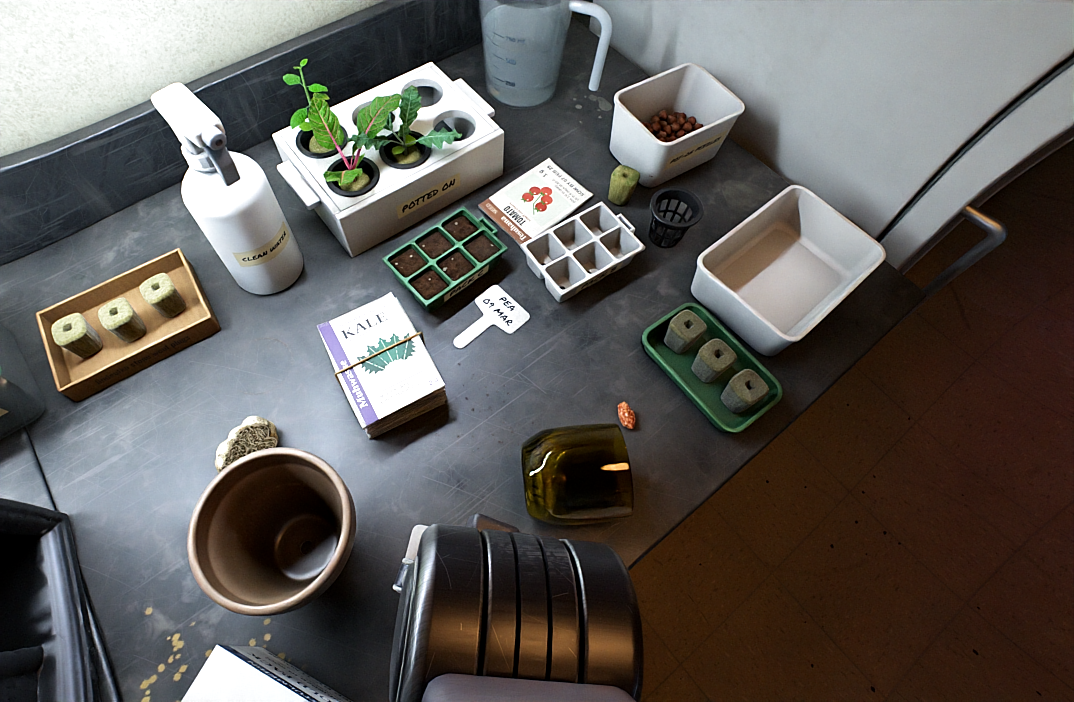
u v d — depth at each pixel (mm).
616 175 652
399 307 559
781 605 1288
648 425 546
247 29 628
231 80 635
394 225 639
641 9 786
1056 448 1485
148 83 602
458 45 800
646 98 692
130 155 622
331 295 611
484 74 790
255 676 362
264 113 690
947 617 1284
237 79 638
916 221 628
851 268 624
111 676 440
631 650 139
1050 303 1701
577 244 647
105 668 441
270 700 355
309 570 472
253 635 454
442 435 537
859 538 1362
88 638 443
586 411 551
